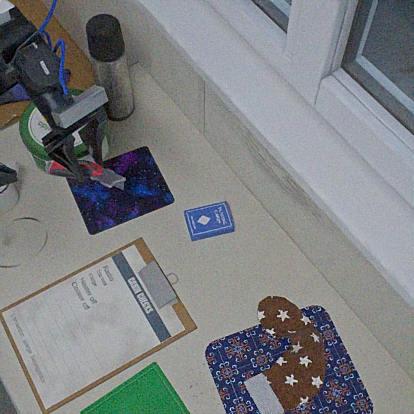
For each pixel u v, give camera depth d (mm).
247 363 1155
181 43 1015
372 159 838
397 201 865
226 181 1359
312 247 1225
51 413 1110
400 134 799
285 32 956
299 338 1134
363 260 1071
